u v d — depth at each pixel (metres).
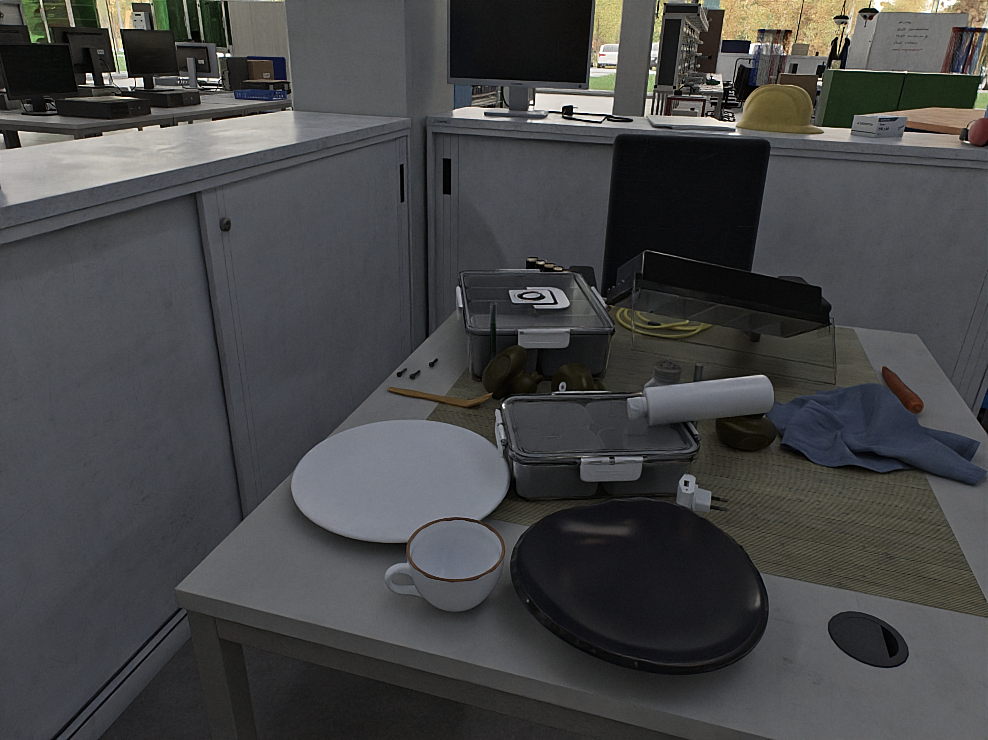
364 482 0.883
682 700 0.614
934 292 2.218
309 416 1.988
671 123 2.307
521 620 0.694
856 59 16.682
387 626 0.681
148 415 1.399
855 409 1.077
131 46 4.817
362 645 0.675
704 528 0.760
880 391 1.048
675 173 1.957
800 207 2.226
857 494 0.910
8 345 1.083
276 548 0.780
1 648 1.148
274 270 1.713
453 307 2.726
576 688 0.622
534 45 2.447
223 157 1.471
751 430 0.975
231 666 0.771
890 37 15.756
